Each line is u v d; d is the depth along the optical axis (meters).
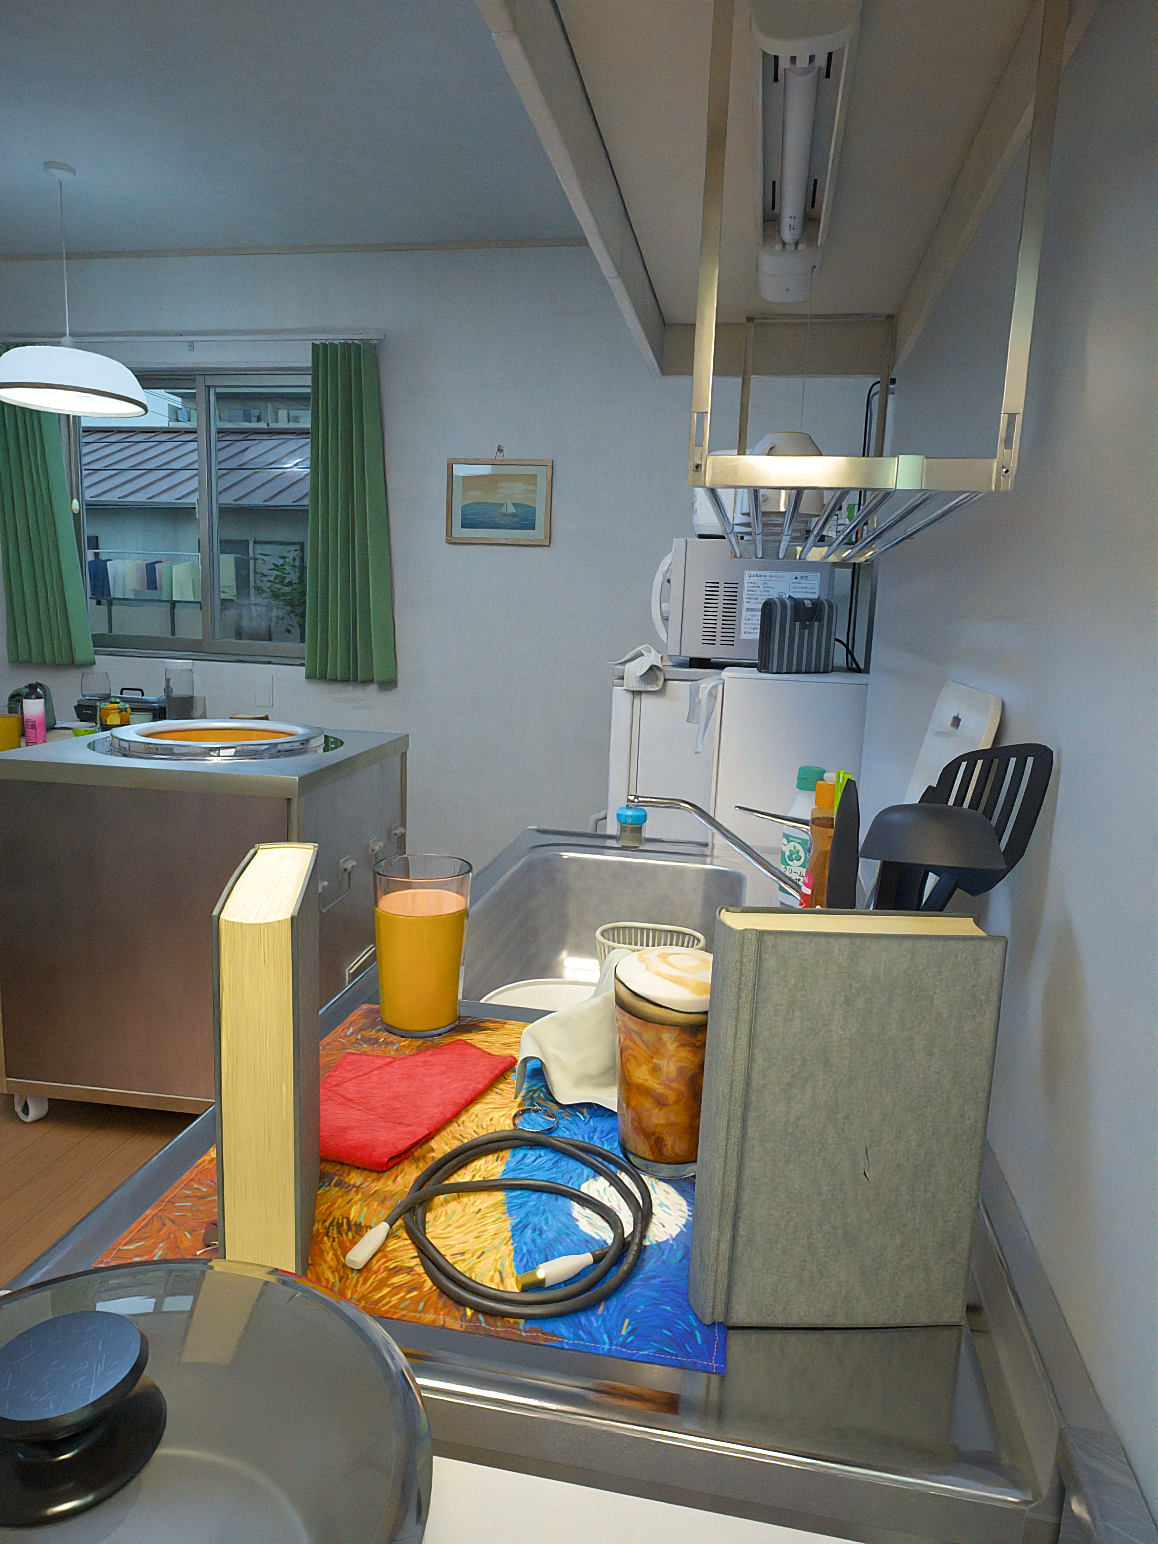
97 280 3.536
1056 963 0.521
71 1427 0.267
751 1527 0.400
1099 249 0.534
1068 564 0.550
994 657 0.709
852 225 1.077
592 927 1.529
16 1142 2.067
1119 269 0.499
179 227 3.246
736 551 1.328
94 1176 1.958
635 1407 0.456
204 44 2.162
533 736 3.502
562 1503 0.408
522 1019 0.893
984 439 0.797
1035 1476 0.424
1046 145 0.591
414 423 3.403
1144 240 0.467
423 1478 0.302
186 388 3.638
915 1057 0.494
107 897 1.973
